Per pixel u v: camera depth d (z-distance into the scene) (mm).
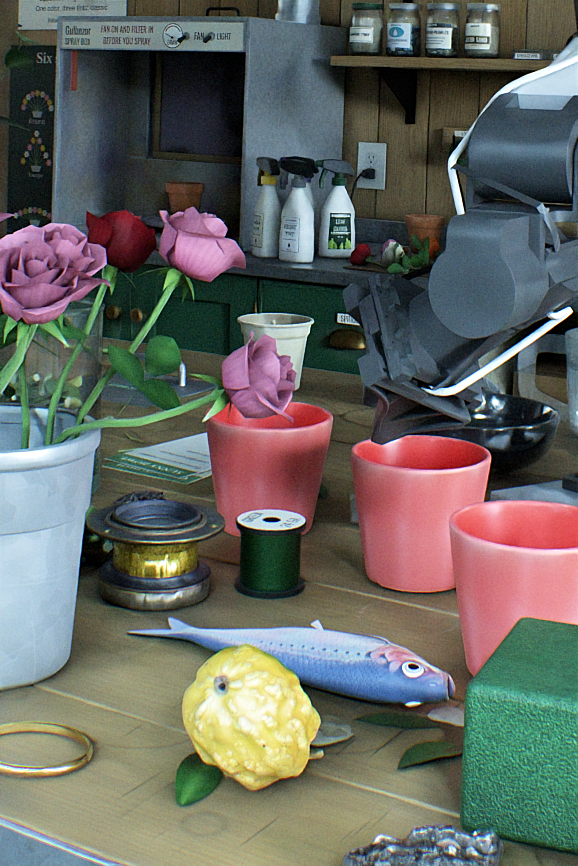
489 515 936
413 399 927
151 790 721
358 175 3753
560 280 872
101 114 3802
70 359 936
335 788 732
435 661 907
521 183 889
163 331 3351
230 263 932
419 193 3674
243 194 3371
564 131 876
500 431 1313
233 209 3732
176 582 985
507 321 823
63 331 918
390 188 3715
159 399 896
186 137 3828
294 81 3542
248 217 3388
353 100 3766
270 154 3461
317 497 1174
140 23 3516
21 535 825
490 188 903
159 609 975
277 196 3296
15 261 751
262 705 705
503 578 847
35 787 718
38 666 845
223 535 1153
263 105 3423
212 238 910
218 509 1166
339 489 1304
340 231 3326
